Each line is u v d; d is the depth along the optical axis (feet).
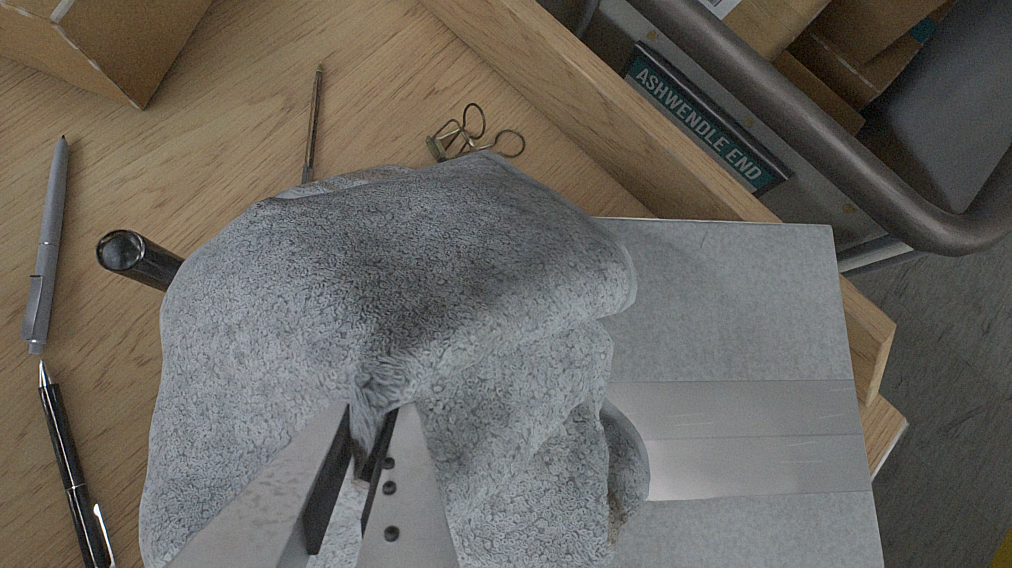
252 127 1.203
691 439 0.722
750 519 0.710
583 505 0.583
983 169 1.415
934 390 4.436
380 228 0.604
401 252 0.552
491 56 1.282
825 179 1.308
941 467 4.294
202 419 0.570
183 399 0.592
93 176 1.131
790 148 1.314
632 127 1.104
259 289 0.525
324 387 0.421
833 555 0.715
